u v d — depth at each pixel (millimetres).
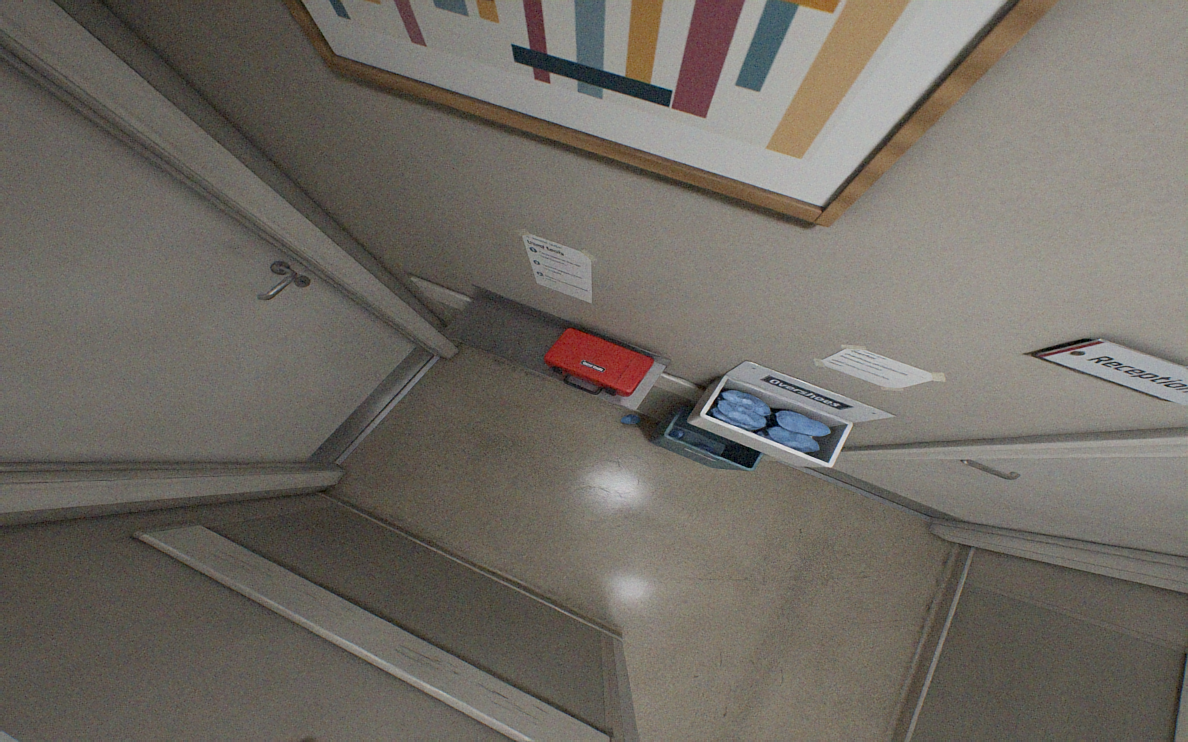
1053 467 870
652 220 520
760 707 1578
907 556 1778
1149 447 530
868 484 1734
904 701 1581
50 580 753
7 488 791
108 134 683
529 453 1920
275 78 559
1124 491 843
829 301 532
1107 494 889
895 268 431
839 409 869
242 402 1249
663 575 1740
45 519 898
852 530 1814
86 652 648
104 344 857
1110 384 466
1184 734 963
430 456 1910
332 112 582
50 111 619
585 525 1809
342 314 1381
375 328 1572
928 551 1787
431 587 1356
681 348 915
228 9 467
